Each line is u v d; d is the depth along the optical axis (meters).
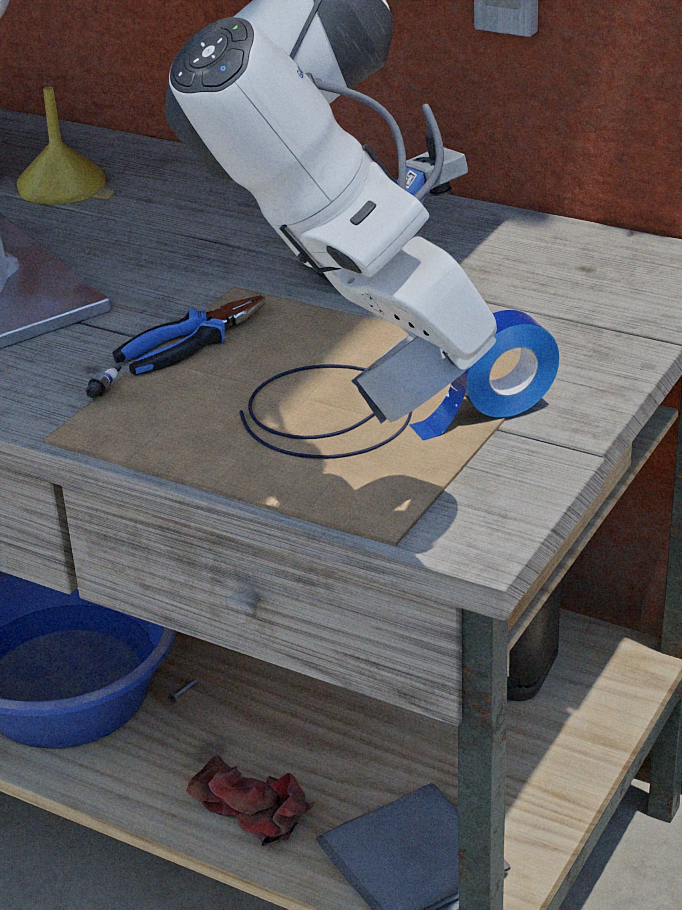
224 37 1.183
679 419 2.004
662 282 1.860
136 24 2.181
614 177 1.953
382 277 1.261
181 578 1.656
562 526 1.518
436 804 1.968
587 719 2.102
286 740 2.094
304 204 1.221
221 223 2.028
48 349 1.794
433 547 1.477
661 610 2.242
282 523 1.517
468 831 1.648
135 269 1.938
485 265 1.910
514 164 2.010
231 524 1.548
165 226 2.028
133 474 1.591
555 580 1.738
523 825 1.959
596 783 2.010
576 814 1.970
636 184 1.944
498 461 1.583
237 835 1.965
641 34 1.849
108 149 2.227
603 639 2.228
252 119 1.175
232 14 2.100
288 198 1.220
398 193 1.215
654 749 2.291
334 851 1.920
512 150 2.002
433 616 1.512
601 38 1.874
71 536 1.707
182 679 2.197
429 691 1.563
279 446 1.612
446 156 1.295
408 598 1.516
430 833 1.930
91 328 1.828
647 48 1.854
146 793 2.028
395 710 2.131
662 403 2.077
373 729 2.104
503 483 1.553
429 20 1.969
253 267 1.930
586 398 1.668
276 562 1.577
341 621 1.574
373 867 1.891
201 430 1.641
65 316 1.826
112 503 1.650
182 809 2.003
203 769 2.022
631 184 1.947
